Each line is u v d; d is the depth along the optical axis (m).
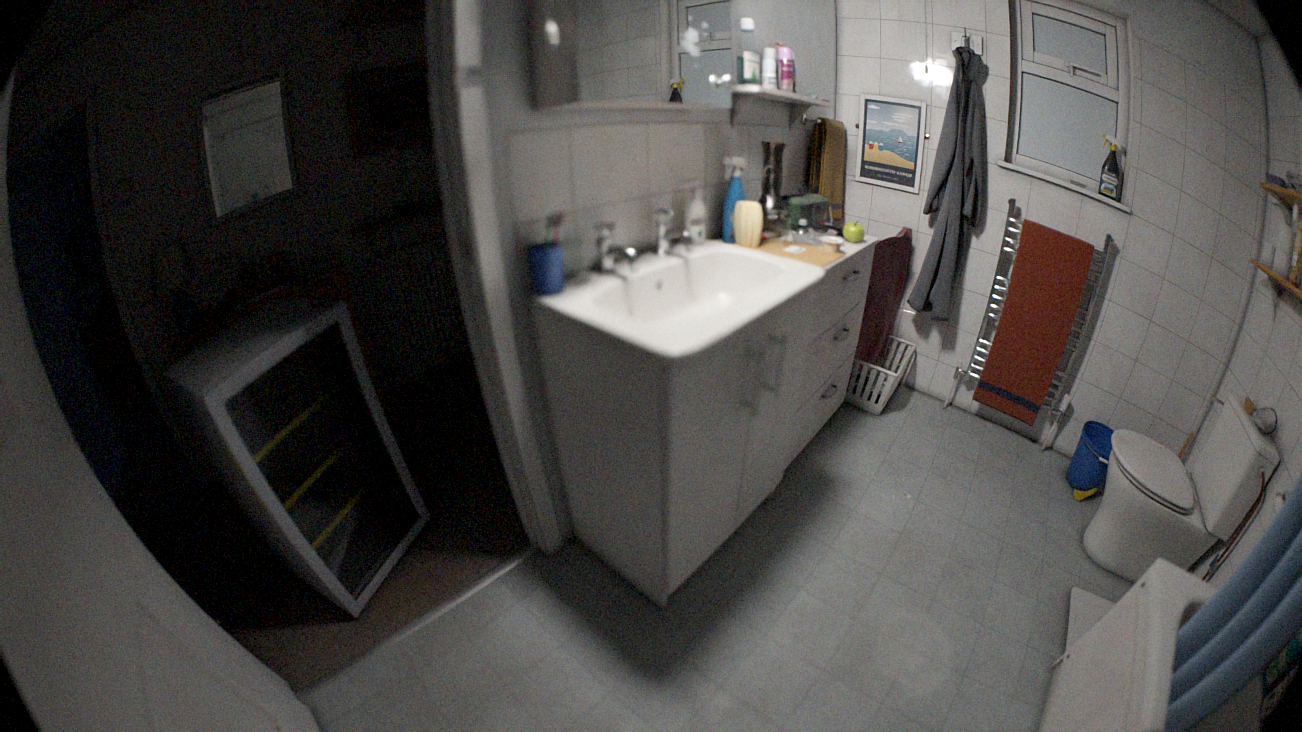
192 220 1.082
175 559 1.021
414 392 2.159
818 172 1.722
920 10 1.227
